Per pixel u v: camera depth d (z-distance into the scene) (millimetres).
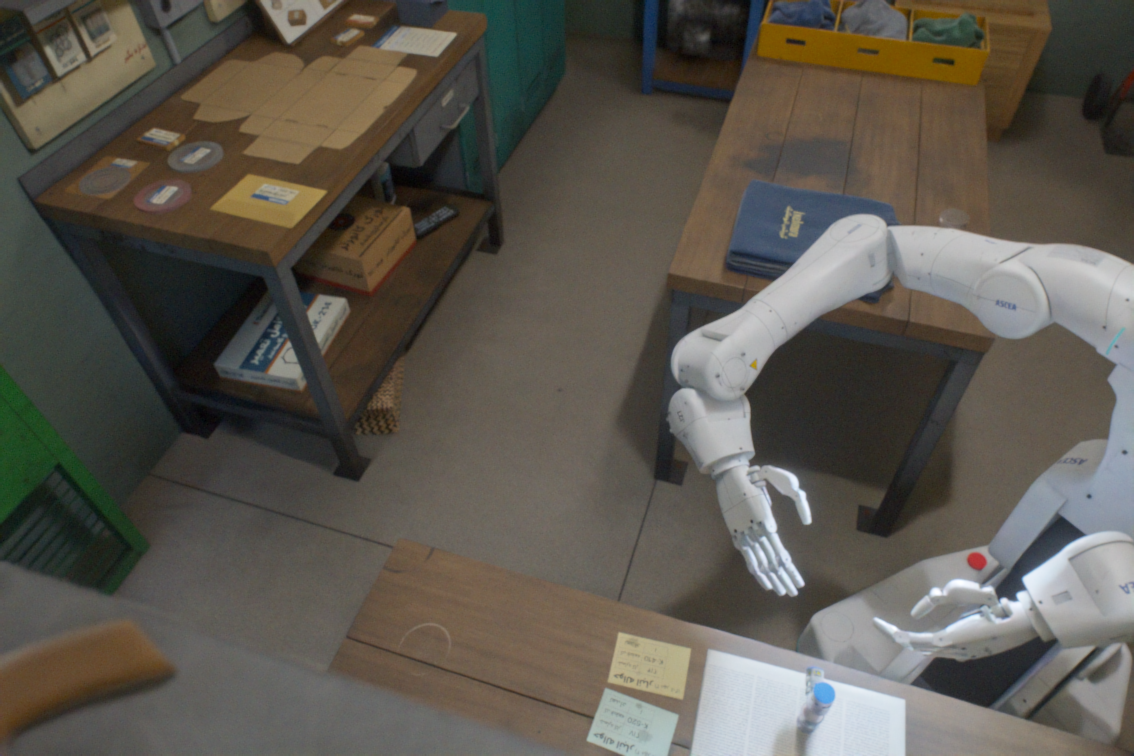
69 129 1852
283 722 263
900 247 1108
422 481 2319
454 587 1139
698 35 3615
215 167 1875
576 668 1057
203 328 2440
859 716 1009
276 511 2255
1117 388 904
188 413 2383
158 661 272
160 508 2266
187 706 267
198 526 2224
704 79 3670
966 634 867
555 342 2696
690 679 1045
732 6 3613
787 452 2373
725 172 1973
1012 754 977
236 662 277
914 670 1423
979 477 2303
